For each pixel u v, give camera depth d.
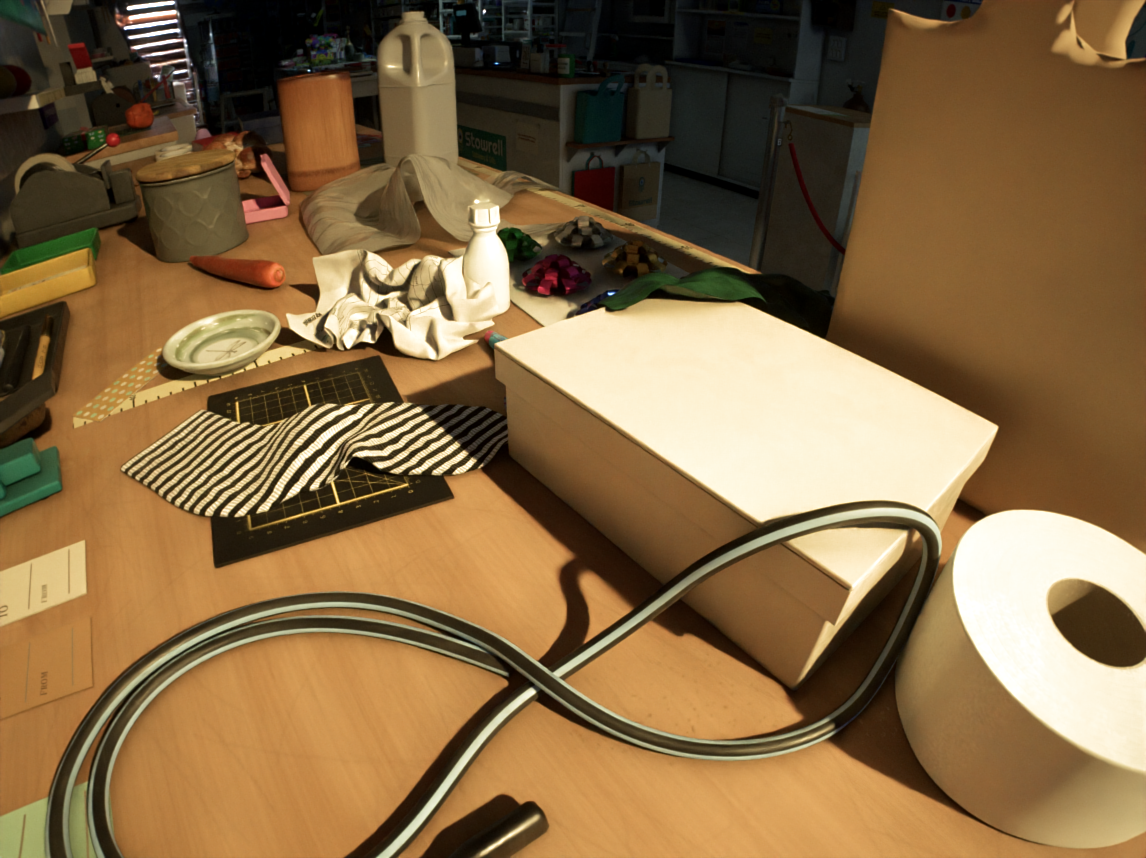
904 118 0.288
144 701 0.224
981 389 0.313
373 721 0.235
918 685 0.222
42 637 0.247
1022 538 0.231
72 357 0.480
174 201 0.625
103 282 0.629
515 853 0.194
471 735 0.224
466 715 0.239
